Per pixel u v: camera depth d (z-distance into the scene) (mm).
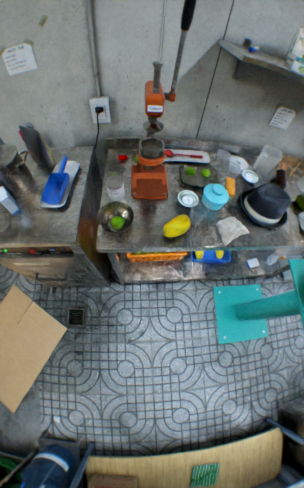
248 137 899
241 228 751
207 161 925
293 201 884
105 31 430
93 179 868
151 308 1440
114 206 729
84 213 733
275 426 972
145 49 509
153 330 1374
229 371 1275
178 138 892
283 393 1198
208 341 1364
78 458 831
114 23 406
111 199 784
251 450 863
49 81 572
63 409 1072
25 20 314
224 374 1265
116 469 787
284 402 1164
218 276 1387
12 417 976
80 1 308
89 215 812
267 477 746
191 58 543
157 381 1223
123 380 1208
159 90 462
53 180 708
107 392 1162
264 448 864
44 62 492
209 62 554
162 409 1139
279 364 1302
